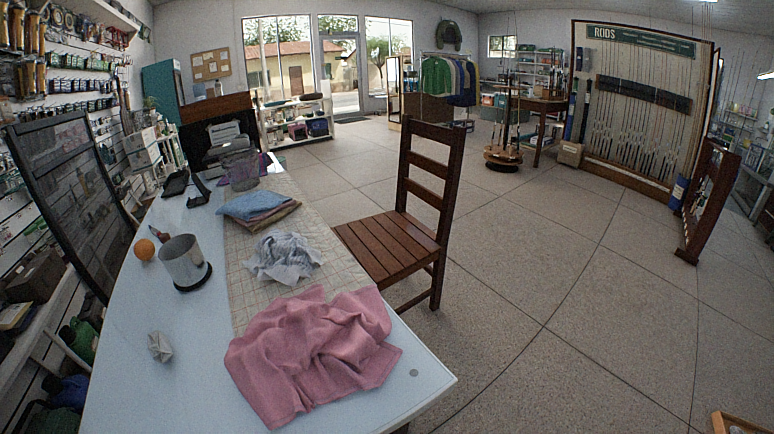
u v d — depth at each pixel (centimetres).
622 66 194.3
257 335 29.9
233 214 54.1
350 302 35.3
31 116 45.1
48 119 27.1
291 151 384.7
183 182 83.4
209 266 43.6
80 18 76.9
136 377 19.0
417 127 99.4
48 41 51.5
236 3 379.8
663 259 113.2
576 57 240.3
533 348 89.5
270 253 45.3
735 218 116.0
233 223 59.2
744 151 138.3
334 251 49.3
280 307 33.1
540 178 255.6
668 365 50.2
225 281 41.5
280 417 20.0
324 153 363.2
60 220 30.3
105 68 139.3
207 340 29.2
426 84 403.5
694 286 79.6
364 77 610.1
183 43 353.5
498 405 69.2
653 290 94.4
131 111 221.7
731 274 66.9
